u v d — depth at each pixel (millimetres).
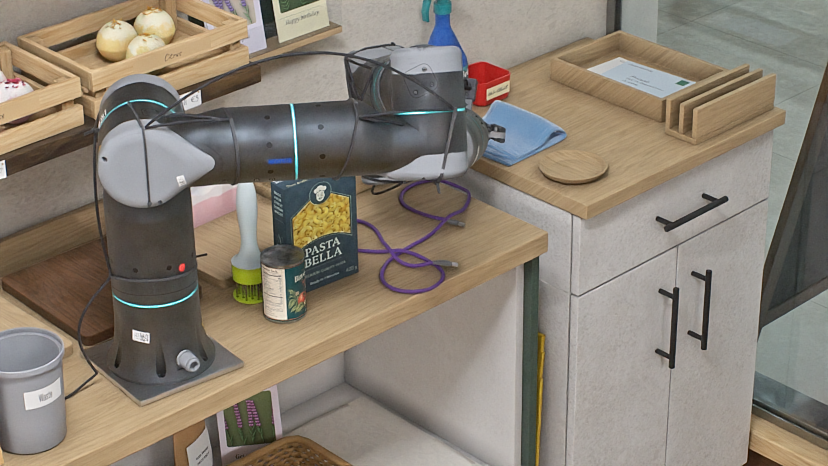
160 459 3486
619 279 3486
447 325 3462
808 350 4597
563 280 3429
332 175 2676
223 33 3000
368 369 3687
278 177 2663
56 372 2653
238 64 3042
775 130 5668
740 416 3939
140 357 2818
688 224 3579
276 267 2939
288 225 2994
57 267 3115
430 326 3500
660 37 6297
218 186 3235
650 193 3464
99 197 3234
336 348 2969
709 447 3896
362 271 3126
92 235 3229
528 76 3797
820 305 4780
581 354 3482
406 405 3635
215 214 3251
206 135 2623
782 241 4207
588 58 3830
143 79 2732
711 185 3589
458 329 3442
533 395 3393
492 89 3662
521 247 3198
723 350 3809
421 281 3095
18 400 2634
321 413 3661
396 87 2695
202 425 3407
